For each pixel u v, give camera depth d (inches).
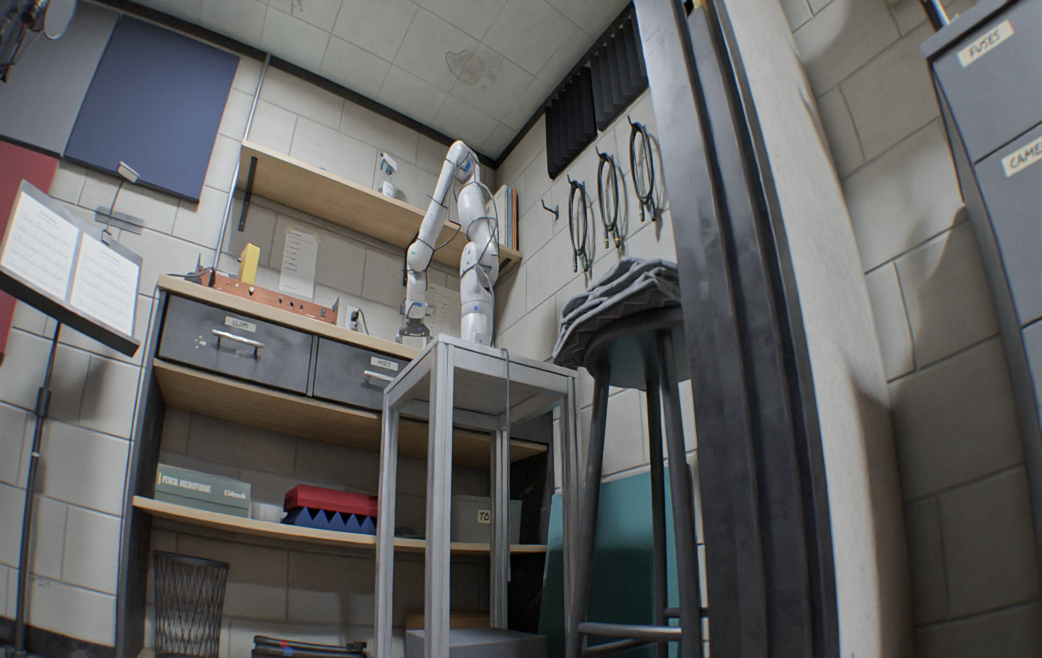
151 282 56.50
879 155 36.12
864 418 26.59
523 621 68.48
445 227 78.70
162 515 46.16
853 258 34.86
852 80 38.91
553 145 80.32
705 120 24.35
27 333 43.63
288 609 58.19
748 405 19.96
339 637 61.29
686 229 24.57
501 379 44.86
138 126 57.65
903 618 25.76
